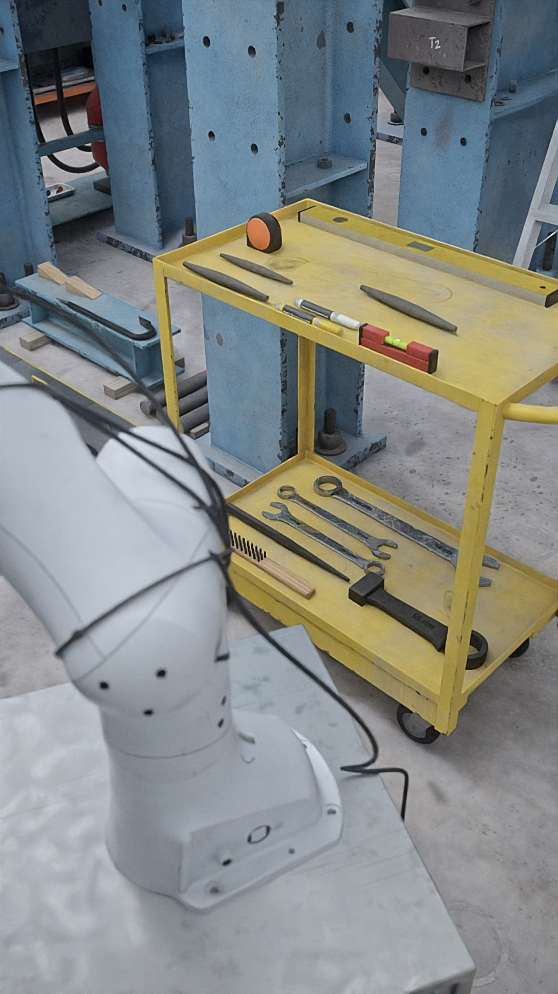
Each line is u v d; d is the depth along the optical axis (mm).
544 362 1501
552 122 3109
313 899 836
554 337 1567
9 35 3096
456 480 2685
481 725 1993
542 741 1959
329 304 1673
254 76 2007
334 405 2792
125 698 594
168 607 591
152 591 593
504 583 2048
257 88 2016
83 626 587
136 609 584
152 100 3736
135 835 821
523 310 1647
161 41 3558
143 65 3477
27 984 779
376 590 2003
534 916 1660
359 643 1877
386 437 2801
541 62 2911
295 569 2090
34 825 897
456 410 2979
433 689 1813
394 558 2117
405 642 1912
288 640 1086
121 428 683
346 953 797
